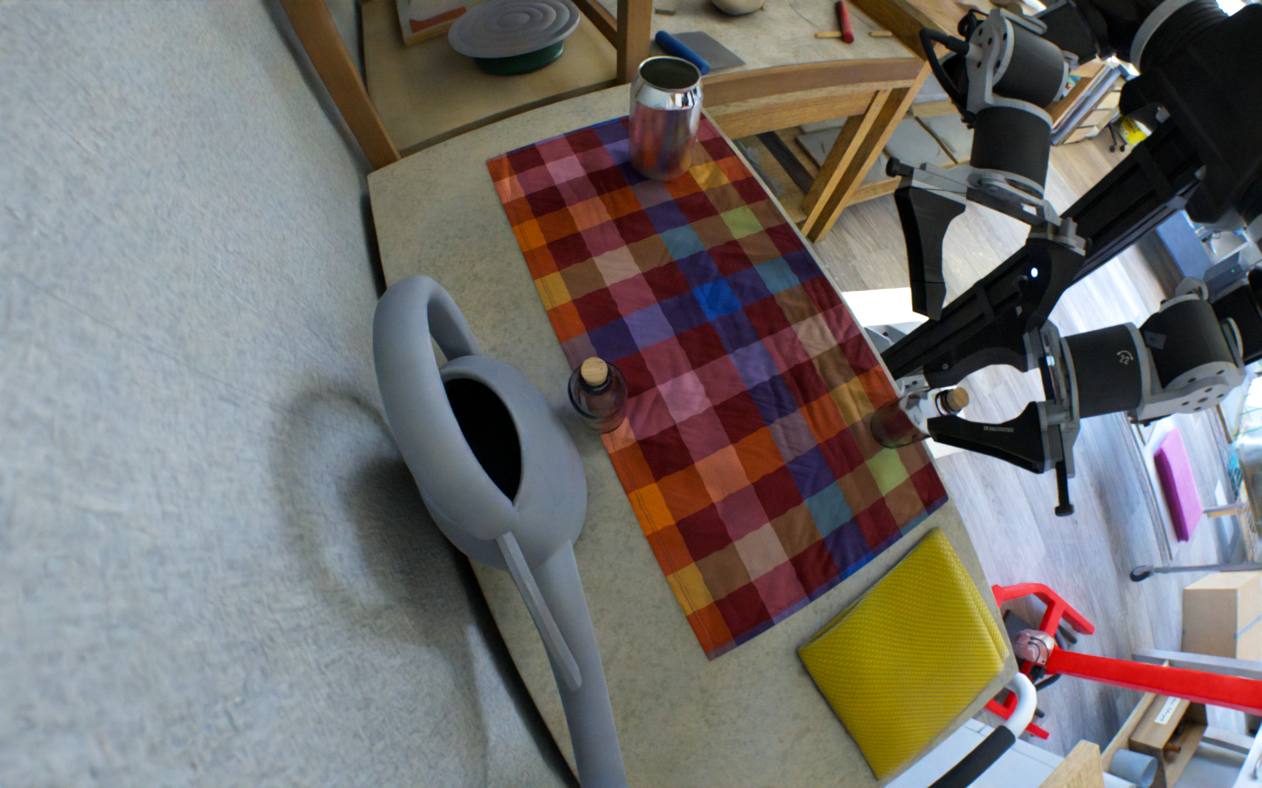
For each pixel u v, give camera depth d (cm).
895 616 29.9
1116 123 219.1
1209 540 109.0
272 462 16.0
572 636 21.9
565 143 44.0
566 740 27.0
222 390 14.0
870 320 81.6
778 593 31.1
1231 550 106.1
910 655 28.7
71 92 5.9
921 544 32.0
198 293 13.7
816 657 28.8
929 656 28.7
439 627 24.5
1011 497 117.5
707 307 38.3
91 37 6.3
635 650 29.6
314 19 27.1
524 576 20.1
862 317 81.7
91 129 7.2
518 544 21.8
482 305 37.7
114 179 8.7
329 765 10.0
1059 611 96.8
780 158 155.7
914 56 67.7
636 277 38.9
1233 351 11.5
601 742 15.9
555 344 36.8
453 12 58.4
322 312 26.4
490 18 51.8
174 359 11.5
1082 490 118.4
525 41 49.5
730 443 34.6
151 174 10.9
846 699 27.5
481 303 37.8
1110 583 106.3
